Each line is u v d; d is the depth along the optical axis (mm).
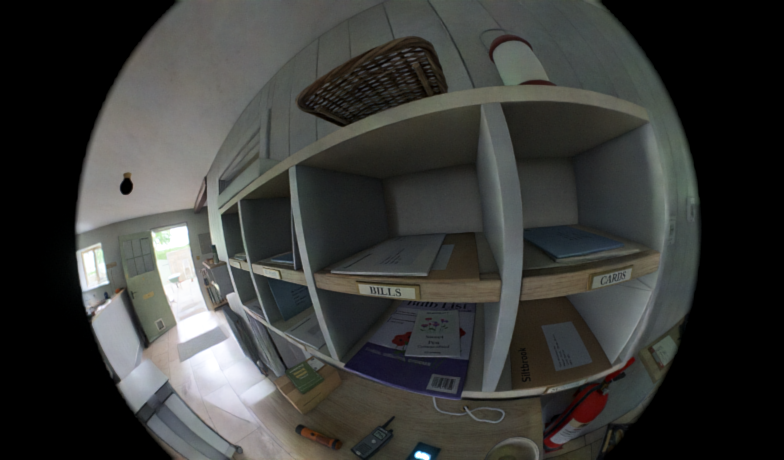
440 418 346
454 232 360
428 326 289
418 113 127
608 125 66
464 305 336
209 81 364
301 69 489
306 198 214
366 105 309
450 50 280
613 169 103
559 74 174
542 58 181
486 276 135
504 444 159
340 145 171
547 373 115
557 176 244
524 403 282
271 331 1317
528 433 166
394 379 183
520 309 268
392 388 512
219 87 449
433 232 380
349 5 289
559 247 134
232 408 659
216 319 2215
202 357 1150
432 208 372
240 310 1290
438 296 148
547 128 127
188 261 4899
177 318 1795
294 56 501
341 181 279
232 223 436
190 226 2319
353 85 241
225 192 326
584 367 85
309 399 405
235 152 786
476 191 327
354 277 179
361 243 319
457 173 337
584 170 184
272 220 374
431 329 279
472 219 340
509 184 108
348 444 268
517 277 114
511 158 104
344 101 284
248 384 1050
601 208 150
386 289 165
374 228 364
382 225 396
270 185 262
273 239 374
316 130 491
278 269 255
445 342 238
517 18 153
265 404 366
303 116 508
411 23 291
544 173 257
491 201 169
